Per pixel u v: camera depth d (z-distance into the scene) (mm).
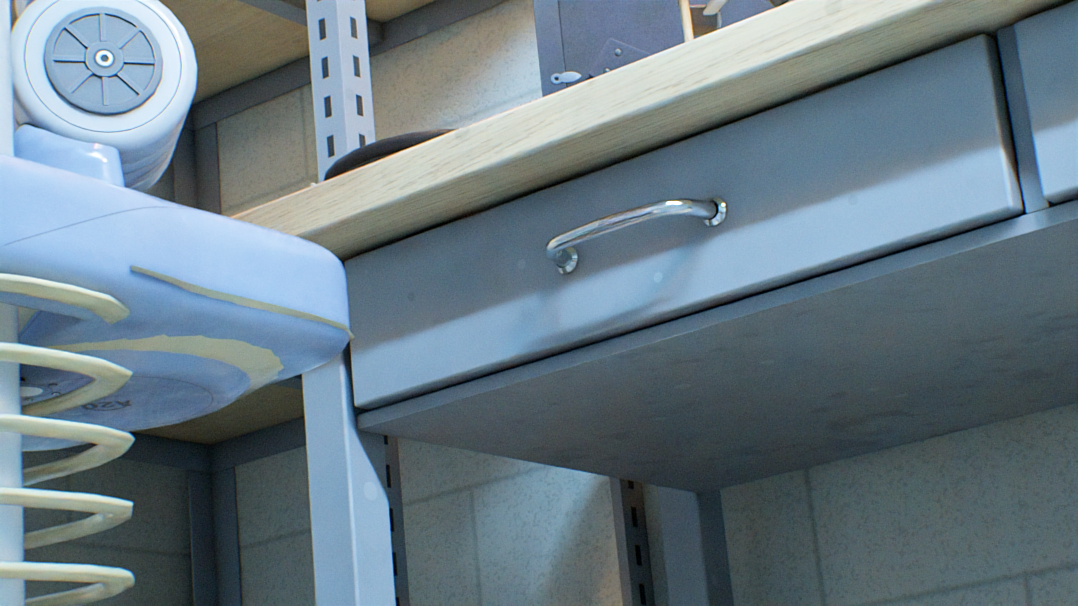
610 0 1850
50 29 1365
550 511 2309
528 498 2330
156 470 2583
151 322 1265
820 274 1520
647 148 1600
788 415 1826
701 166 1561
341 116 2024
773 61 1472
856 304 1533
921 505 2049
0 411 1195
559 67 1836
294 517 2531
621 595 2235
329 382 1747
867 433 1916
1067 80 1401
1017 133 1431
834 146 1497
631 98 1538
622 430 1822
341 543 1709
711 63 1502
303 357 1368
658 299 1564
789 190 1513
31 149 1339
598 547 2263
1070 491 1963
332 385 1745
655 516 2227
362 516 1717
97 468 2514
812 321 1563
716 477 2030
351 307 1745
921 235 1446
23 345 1151
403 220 1698
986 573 1997
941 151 1446
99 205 1218
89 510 1173
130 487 2545
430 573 2393
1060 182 1391
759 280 1515
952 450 2039
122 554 2511
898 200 1459
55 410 1282
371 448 1745
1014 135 1432
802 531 2121
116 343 1277
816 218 1495
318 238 1720
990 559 1997
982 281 1508
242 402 2459
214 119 2724
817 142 1506
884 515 2070
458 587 2366
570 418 1766
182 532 2590
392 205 1664
